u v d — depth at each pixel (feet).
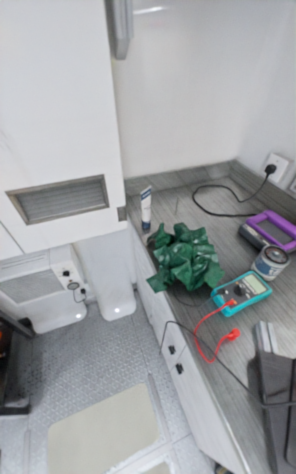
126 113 2.165
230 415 1.260
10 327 3.722
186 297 1.819
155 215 2.625
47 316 4.409
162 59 1.942
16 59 1.001
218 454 2.050
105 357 4.055
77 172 1.513
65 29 0.987
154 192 3.000
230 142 2.927
